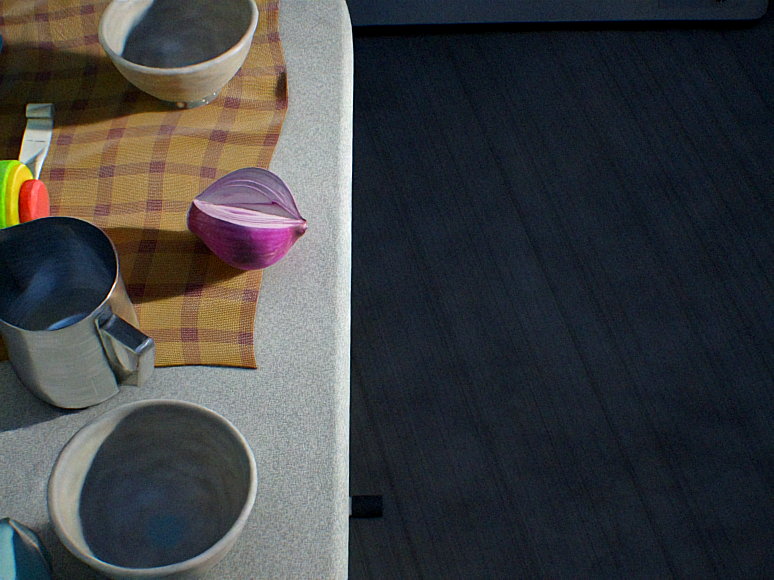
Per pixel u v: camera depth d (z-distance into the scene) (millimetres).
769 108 2433
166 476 908
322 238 1069
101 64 1201
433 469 1988
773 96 2453
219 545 822
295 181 1107
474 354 2113
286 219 1024
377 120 2437
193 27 1178
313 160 1121
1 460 949
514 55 2535
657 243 2242
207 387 984
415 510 1946
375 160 2375
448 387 2077
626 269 2210
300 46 1209
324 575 889
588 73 2500
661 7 2498
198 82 1101
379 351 2122
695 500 1942
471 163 2365
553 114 2435
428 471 1986
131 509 900
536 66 2515
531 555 1896
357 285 2204
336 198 1095
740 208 2285
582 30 2575
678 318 2145
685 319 2144
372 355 2117
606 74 2497
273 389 982
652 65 2510
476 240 2256
